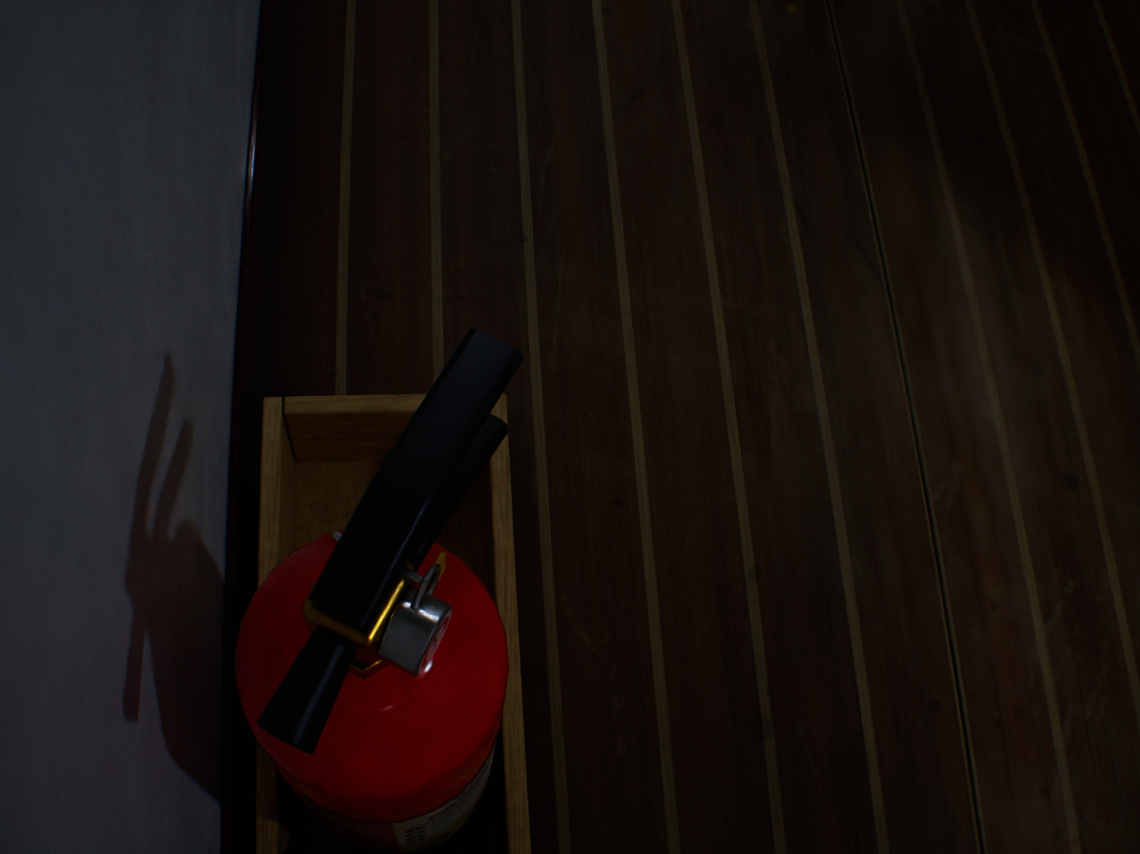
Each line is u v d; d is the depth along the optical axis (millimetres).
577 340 876
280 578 489
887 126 984
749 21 1013
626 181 934
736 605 811
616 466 842
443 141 932
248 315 786
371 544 410
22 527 345
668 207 929
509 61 969
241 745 703
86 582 412
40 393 366
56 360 383
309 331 858
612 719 773
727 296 903
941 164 975
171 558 559
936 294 924
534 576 805
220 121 709
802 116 978
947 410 885
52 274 379
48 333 375
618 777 759
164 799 517
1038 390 901
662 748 769
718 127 964
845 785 771
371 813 518
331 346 855
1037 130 1002
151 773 496
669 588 811
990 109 1005
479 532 800
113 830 428
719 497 840
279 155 913
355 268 881
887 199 954
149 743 496
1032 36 1045
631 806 753
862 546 837
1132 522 866
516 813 662
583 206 921
